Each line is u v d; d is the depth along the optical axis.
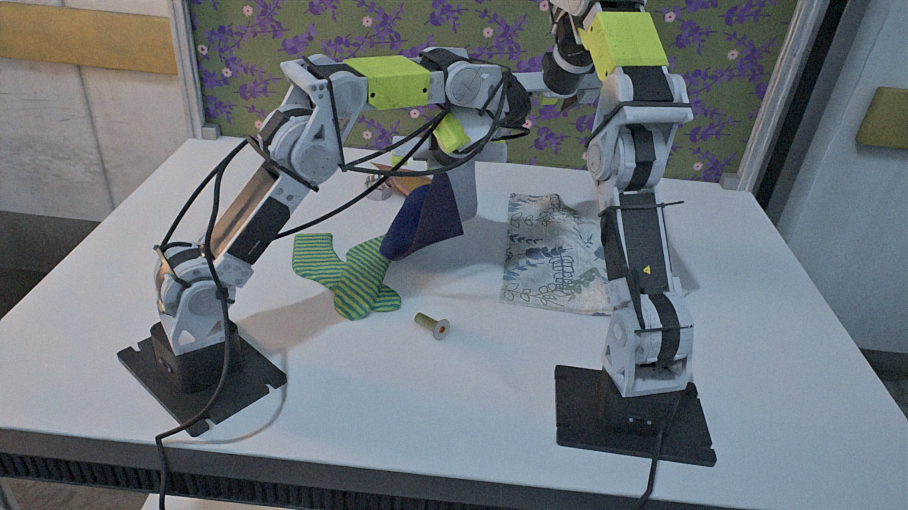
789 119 1.798
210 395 0.753
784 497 0.700
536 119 1.307
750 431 0.777
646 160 0.704
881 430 0.793
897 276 1.958
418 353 0.852
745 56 1.208
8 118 1.959
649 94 0.686
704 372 0.859
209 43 1.272
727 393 0.829
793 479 0.721
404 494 0.674
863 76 1.651
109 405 0.742
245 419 0.739
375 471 0.695
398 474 0.694
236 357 0.778
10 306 2.115
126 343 0.829
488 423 0.759
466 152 0.837
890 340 2.089
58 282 0.924
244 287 0.944
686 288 1.021
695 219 1.213
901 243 1.897
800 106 1.739
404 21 1.220
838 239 1.910
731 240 1.157
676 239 1.147
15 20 1.747
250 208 0.705
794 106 1.777
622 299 0.705
